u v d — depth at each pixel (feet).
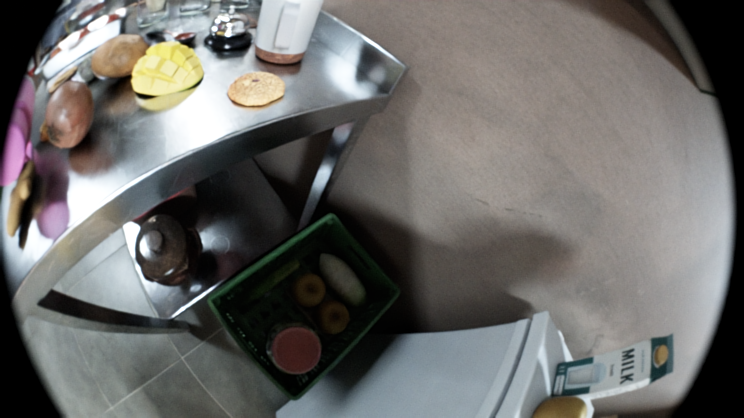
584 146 0.664
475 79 0.886
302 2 0.631
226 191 2.637
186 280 1.642
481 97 0.916
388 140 1.440
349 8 1.055
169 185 0.527
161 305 1.639
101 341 1.159
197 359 1.954
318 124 0.925
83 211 0.264
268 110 0.713
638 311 0.569
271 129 0.730
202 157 0.570
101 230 0.347
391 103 1.278
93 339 1.063
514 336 0.984
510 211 1.092
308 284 1.830
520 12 0.553
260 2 1.310
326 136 1.841
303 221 2.441
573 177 0.763
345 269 2.051
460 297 1.684
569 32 0.455
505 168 1.009
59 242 0.181
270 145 0.803
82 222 0.262
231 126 0.615
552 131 0.752
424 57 0.988
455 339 1.427
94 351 0.976
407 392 1.215
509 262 1.230
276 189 3.198
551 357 0.775
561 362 0.793
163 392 1.420
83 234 0.277
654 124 0.323
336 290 2.018
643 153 0.426
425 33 0.903
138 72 0.437
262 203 2.798
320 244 2.360
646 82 0.273
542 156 0.841
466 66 0.878
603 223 0.706
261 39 0.757
